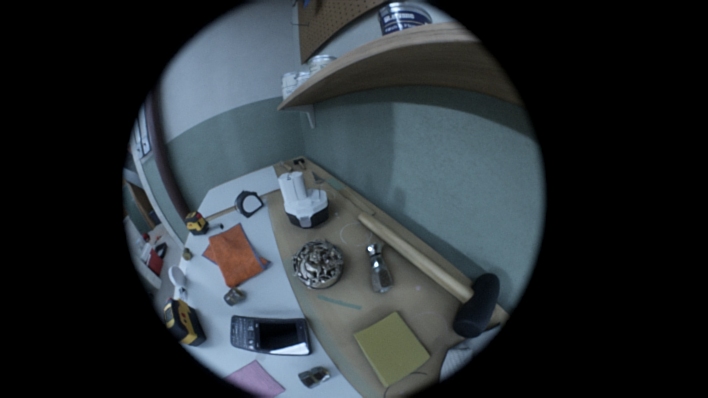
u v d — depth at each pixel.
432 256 0.203
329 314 0.150
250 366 0.057
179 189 0.447
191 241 0.256
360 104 0.308
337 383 0.054
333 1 0.105
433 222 0.240
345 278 0.200
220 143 0.552
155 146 0.225
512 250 0.072
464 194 0.164
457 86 0.094
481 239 0.139
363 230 0.286
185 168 0.465
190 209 0.561
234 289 0.158
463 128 0.129
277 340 0.102
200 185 0.564
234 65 0.368
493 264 0.108
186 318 0.061
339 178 0.563
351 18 0.133
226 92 0.435
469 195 0.155
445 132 0.162
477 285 0.095
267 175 0.586
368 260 0.225
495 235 0.110
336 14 0.144
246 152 0.661
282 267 0.221
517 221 0.068
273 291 0.180
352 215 0.330
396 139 0.262
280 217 0.343
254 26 0.252
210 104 0.414
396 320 0.119
